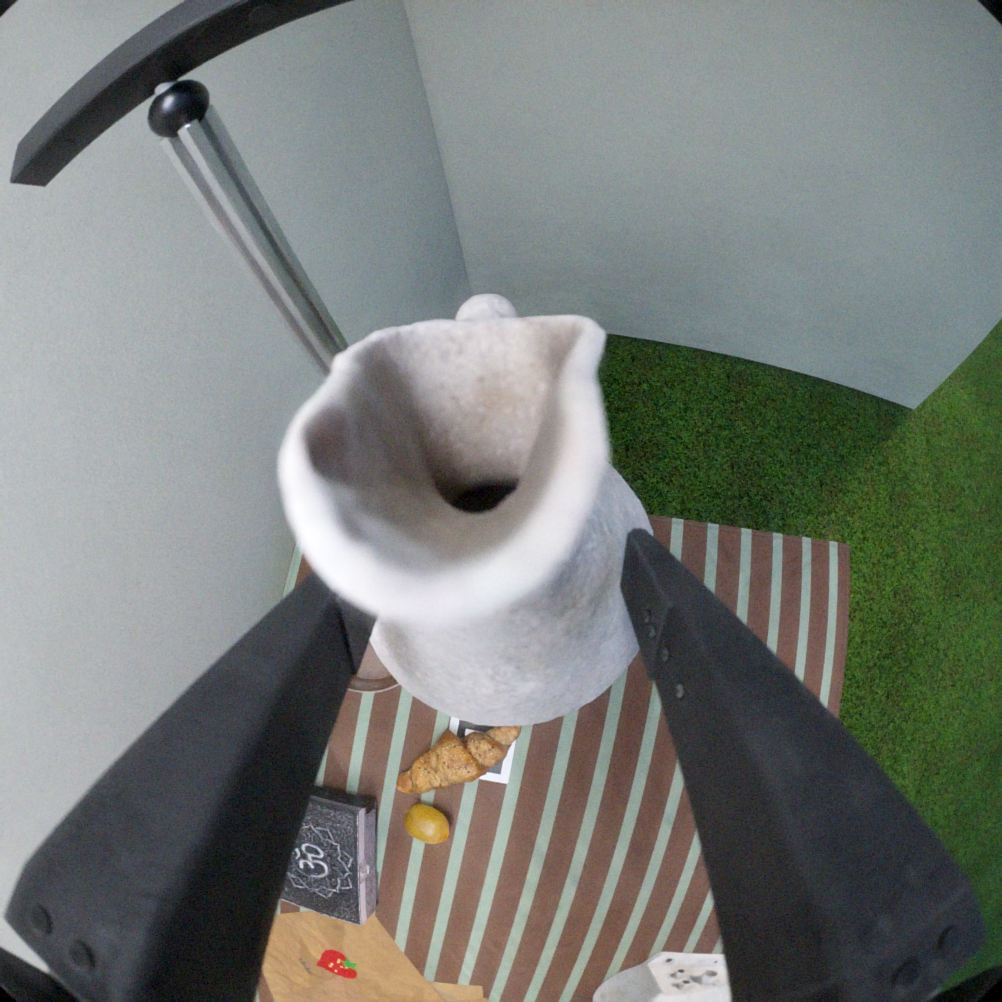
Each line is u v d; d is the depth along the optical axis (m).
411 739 0.490
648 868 0.400
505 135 0.841
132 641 0.359
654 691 0.480
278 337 0.559
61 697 0.248
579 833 0.430
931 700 0.927
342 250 0.656
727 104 0.601
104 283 0.261
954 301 0.743
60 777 0.217
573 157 0.872
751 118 0.610
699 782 0.060
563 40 0.558
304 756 0.064
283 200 0.474
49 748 0.215
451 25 0.544
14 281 0.158
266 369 0.550
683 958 0.325
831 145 0.571
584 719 0.480
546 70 0.644
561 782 0.456
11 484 0.204
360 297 0.756
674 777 0.440
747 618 0.493
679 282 1.190
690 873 0.388
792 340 1.249
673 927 0.357
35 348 0.205
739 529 0.531
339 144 0.539
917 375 1.109
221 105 0.291
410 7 0.492
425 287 1.046
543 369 0.098
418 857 0.434
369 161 0.640
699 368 1.437
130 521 0.357
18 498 0.213
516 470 0.113
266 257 0.173
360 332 0.787
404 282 0.923
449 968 0.362
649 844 0.413
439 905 0.406
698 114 0.656
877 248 0.767
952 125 0.278
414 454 0.065
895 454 1.245
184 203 0.318
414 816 0.423
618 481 0.167
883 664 1.021
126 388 0.326
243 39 0.072
